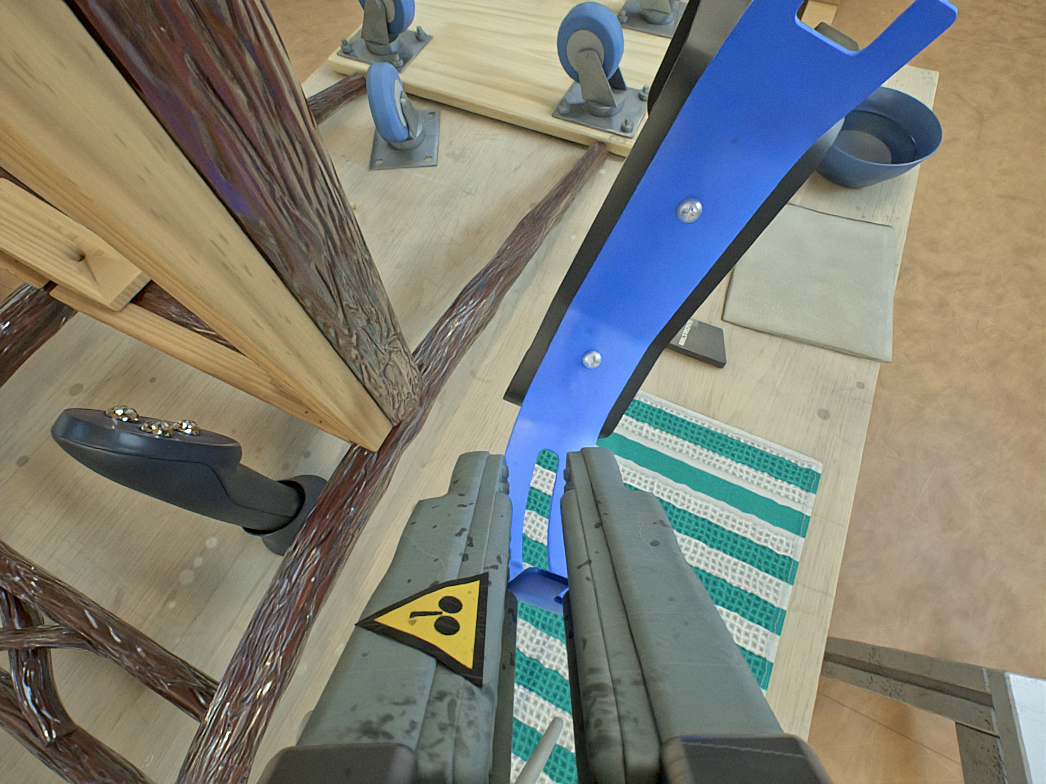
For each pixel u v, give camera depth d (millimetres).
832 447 384
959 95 1346
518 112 539
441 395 417
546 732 271
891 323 425
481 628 51
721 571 346
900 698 376
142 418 241
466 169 533
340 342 189
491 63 578
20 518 386
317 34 1593
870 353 413
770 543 353
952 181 1214
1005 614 807
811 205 491
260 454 400
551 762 303
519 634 334
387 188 525
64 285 348
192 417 417
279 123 114
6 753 320
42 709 280
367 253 179
